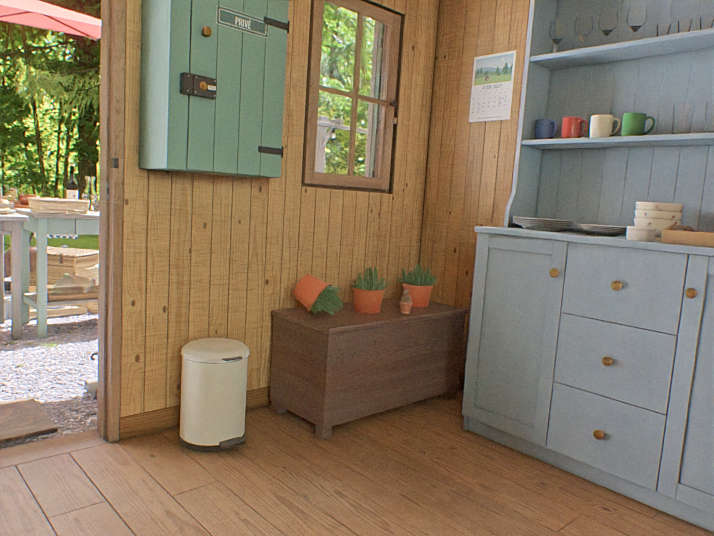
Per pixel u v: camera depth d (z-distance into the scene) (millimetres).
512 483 1975
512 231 2180
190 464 1962
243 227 2353
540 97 2465
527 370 2174
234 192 2303
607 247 1924
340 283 2766
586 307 1985
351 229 2768
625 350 1891
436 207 3041
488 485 1949
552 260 2074
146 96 1951
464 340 2934
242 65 1989
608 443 1943
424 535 1630
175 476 1873
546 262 2100
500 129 2735
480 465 2097
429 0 2928
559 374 2068
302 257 2585
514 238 2188
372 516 1711
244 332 2425
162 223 2115
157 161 1902
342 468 2004
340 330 2191
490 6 2751
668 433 1800
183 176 2146
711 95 2037
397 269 3033
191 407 2054
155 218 2094
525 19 2615
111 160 1993
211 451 2061
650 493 1877
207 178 2214
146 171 2048
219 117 1955
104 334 2065
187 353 2048
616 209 2300
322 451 2129
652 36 2177
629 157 2255
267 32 2037
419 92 2968
